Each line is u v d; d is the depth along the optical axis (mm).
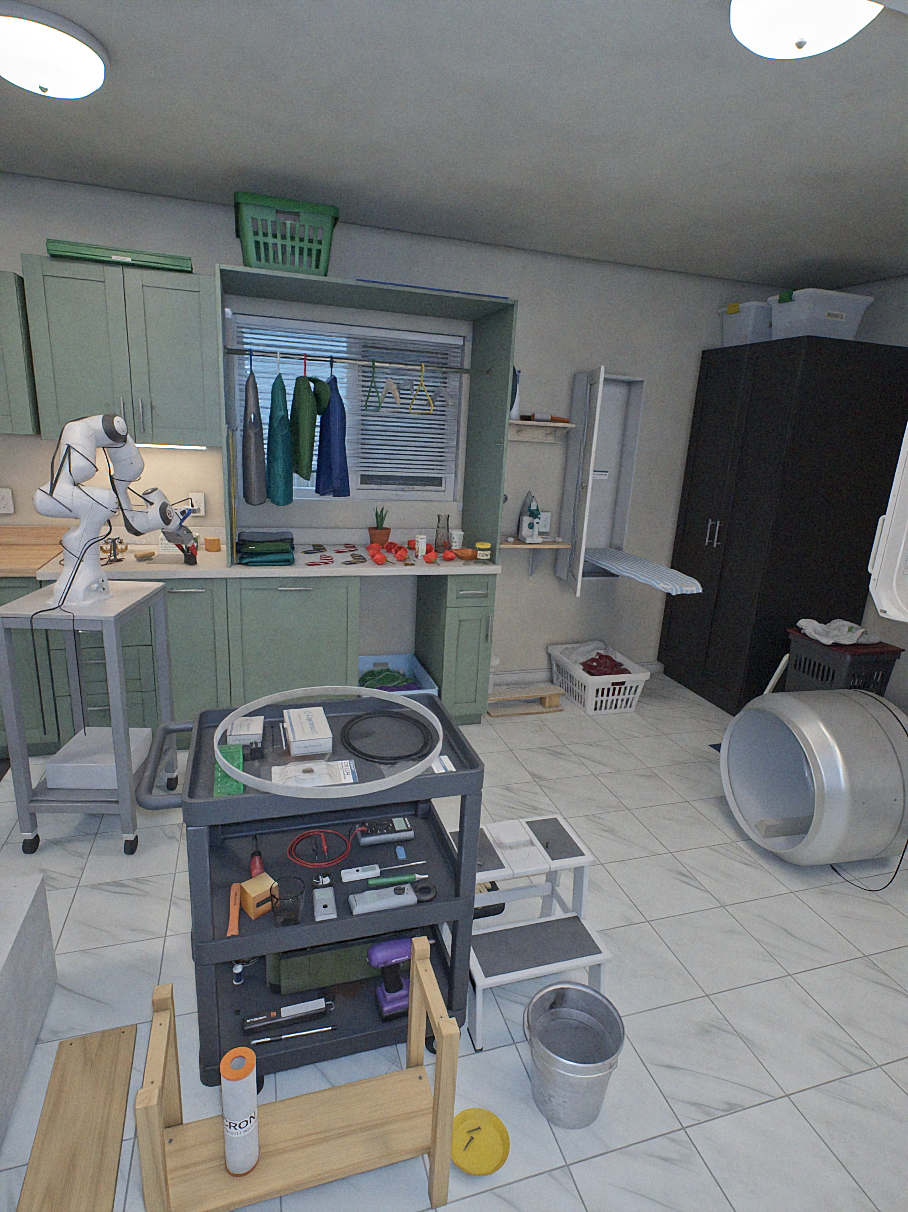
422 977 1378
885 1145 1513
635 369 3825
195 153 2423
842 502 3541
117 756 2245
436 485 3737
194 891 1302
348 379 3434
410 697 1797
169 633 2883
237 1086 1205
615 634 4295
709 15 1479
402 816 1882
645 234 3081
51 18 1609
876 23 1475
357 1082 1459
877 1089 1645
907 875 2488
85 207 2851
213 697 3020
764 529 3484
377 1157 1312
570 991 1637
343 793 1288
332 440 2891
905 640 3581
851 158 2161
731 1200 1386
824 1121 1559
